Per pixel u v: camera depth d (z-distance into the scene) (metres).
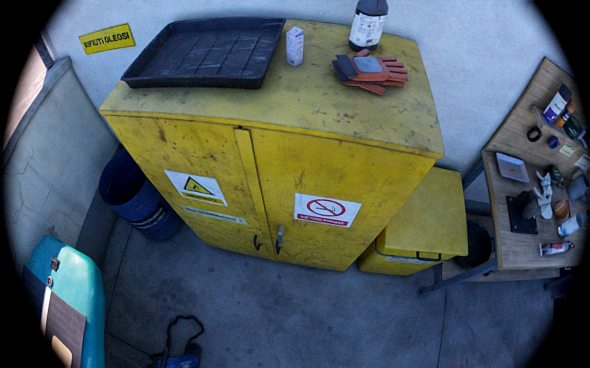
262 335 1.473
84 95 1.245
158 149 0.724
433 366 1.318
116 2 0.728
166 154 0.741
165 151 0.726
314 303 1.589
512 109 0.870
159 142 0.689
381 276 1.676
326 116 0.564
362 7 0.576
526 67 0.671
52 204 1.093
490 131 1.025
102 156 1.566
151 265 1.658
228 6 0.783
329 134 0.548
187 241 1.768
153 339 1.387
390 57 0.628
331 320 1.532
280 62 0.661
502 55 0.685
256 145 0.631
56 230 1.130
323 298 1.606
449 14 0.643
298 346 1.442
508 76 0.747
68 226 1.250
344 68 0.581
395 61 0.634
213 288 1.614
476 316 1.474
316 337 1.474
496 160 1.061
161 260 1.684
